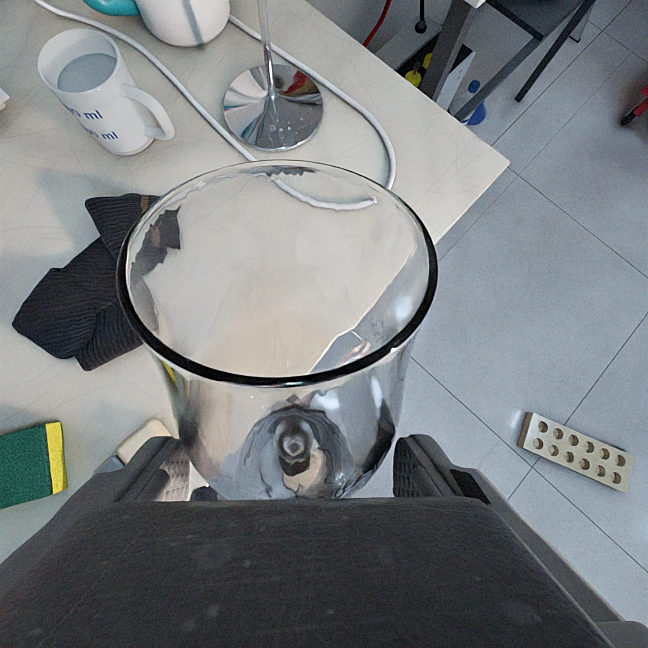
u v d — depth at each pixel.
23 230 0.361
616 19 1.527
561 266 1.285
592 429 1.171
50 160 0.378
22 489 0.291
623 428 1.174
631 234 1.320
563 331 1.236
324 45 0.419
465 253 1.284
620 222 1.329
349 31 0.971
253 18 0.424
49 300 0.332
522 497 1.121
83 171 0.376
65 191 0.371
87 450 0.321
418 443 0.109
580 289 1.269
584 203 1.340
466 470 0.092
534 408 1.179
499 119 1.405
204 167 0.382
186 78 0.404
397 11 1.080
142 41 0.412
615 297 1.267
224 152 0.386
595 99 1.438
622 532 1.109
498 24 1.501
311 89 0.398
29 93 0.394
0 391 0.329
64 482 0.310
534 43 0.865
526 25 0.861
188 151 0.385
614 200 1.347
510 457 1.145
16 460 0.295
